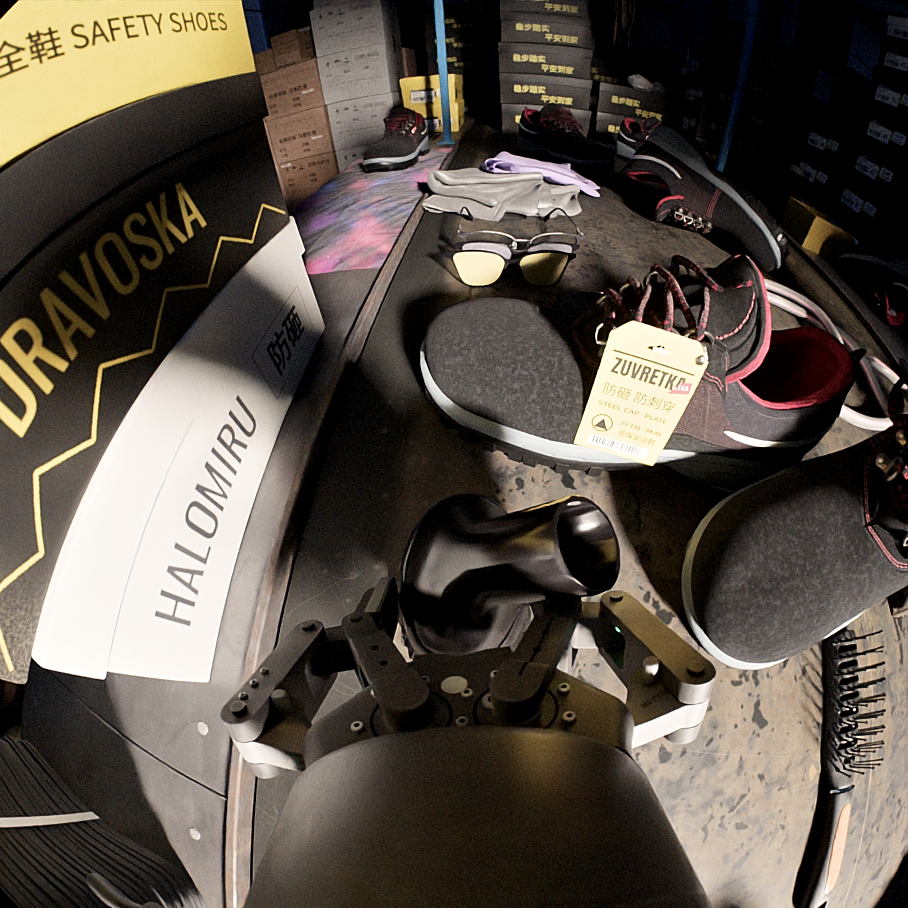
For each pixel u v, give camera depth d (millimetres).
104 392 103
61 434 83
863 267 382
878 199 359
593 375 178
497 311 215
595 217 472
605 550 129
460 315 220
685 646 82
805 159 559
